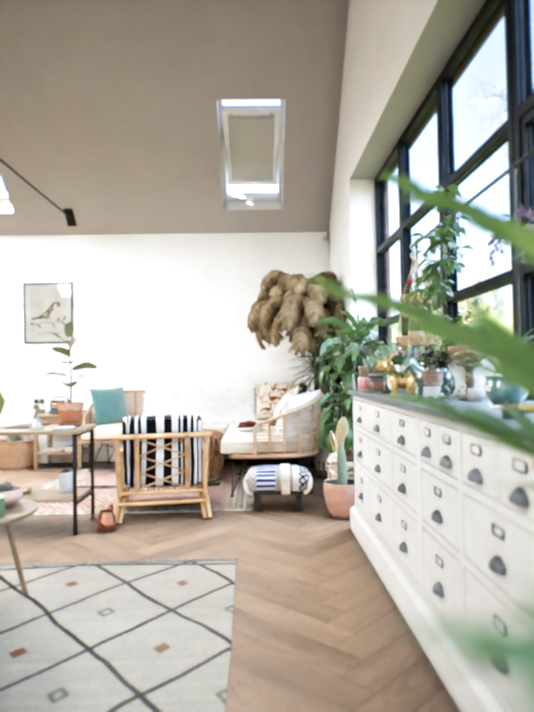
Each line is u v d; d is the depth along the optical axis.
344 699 1.748
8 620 2.340
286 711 1.692
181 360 6.559
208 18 5.082
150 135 5.792
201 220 6.481
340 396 4.702
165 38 5.182
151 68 5.354
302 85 5.500
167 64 5.334
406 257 4.222
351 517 3.573
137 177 6.100
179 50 5.255
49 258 6.549
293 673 1.903
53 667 1.959
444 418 1.773
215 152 5.935
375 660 1.978
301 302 5.399
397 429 2.484
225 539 3.425
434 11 2.751
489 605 1.522
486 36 2.938
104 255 6.566
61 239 6.558
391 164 4.657
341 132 5.583
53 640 2.157
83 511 4.151
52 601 2.527
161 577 2.798
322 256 6.627
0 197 6.446
